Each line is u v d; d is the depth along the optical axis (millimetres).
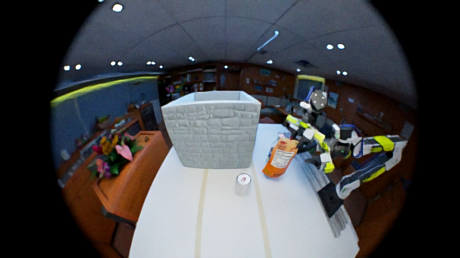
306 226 116
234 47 1214
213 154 399
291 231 124
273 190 341
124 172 161
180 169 421
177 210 206
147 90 1737
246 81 2931
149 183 322
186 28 414
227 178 416
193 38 691
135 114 1141
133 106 1062
